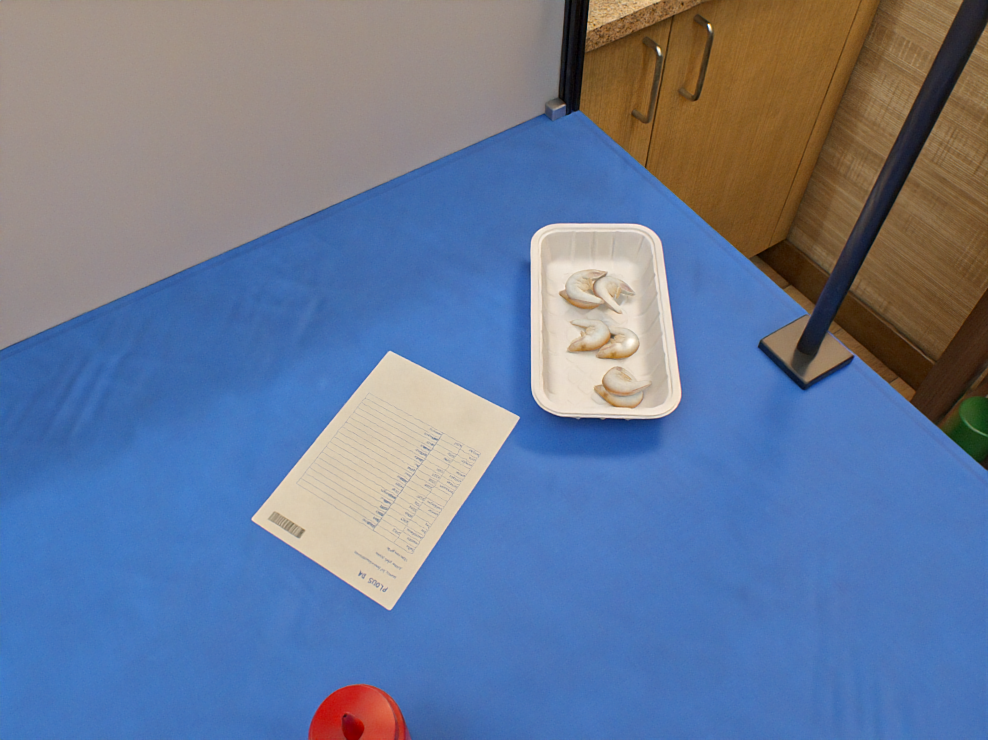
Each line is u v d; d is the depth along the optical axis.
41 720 0.634
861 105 1.566
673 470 0.723
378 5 0.801
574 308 0.837
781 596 0.651
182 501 0.738
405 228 0.923
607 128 1.285
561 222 0.911
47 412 0.806
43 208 0.770
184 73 0.748
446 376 0.799
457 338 0.826
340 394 0.795
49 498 0.749
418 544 0.698
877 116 1.546
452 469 0.738
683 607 0.651
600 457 0.735
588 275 0.822
